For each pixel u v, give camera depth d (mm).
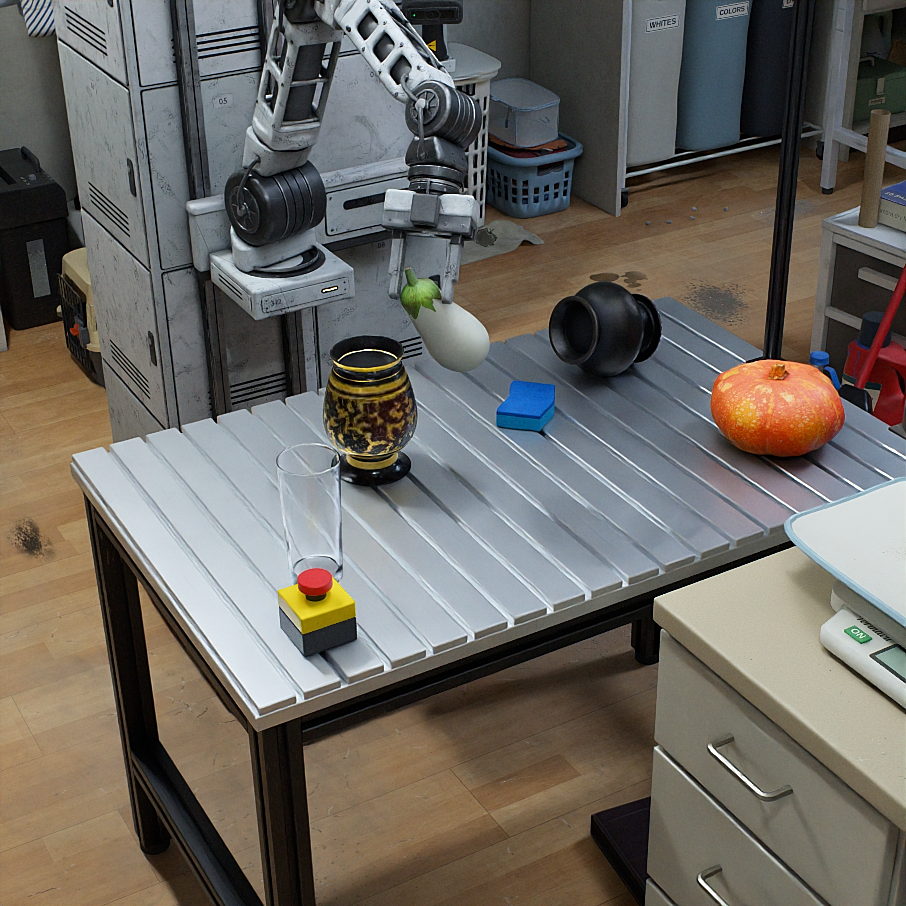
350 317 2807
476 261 4644
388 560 1999
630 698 2889
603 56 4760
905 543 1768
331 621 1824
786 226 2310
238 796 2682
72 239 4429
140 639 2370
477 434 2275
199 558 2010
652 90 4914
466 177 4908
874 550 1754
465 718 2848
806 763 1616
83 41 2576
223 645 1851
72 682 2958
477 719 2845
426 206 1947
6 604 3180
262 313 2432
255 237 2436
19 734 2831
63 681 2961
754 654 1680
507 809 2643
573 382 2410
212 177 2560
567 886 2490
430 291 1971
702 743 1782
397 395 2104
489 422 2306
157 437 2284
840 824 1592
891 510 1822
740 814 1751
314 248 2535
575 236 4797
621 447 2236
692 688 1770
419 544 2029
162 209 2540
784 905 1722
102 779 2725
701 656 1718
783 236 2309
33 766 2757
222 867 2242
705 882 1795
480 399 2368
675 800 1869
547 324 4265
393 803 2660
